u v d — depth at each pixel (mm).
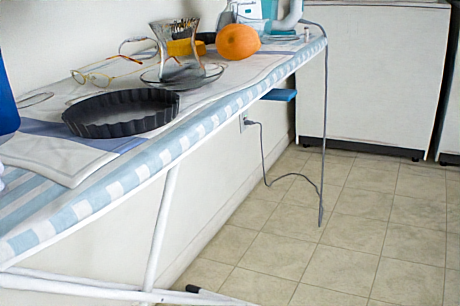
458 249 1229
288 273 1255
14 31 593
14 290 708
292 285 1203
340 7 1522
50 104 479
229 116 404
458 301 1028
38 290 404
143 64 641
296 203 1621
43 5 627
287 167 1913
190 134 342
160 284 1197
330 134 1935
